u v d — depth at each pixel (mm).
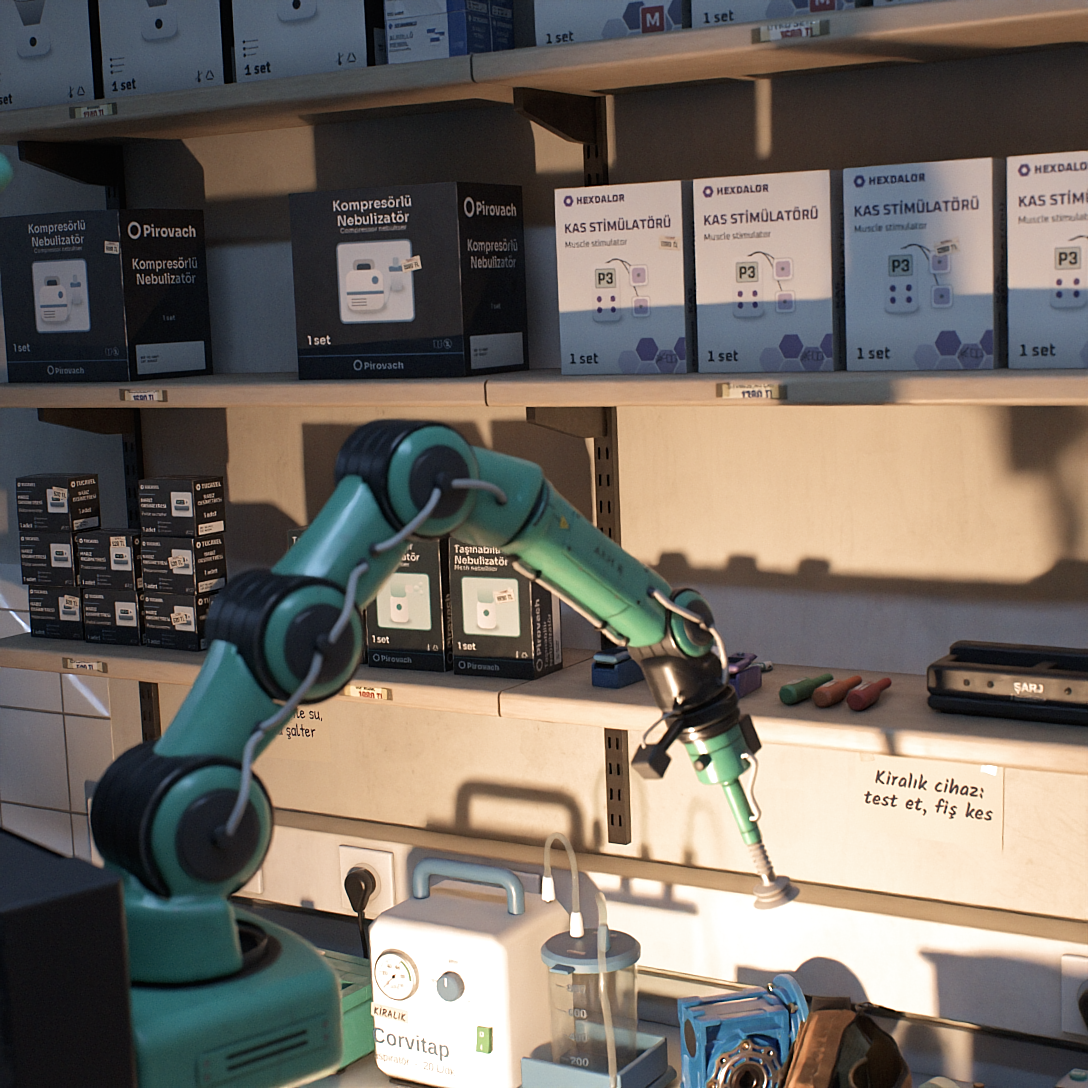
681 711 1656
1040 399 1680
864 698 1866
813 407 2078
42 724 2785
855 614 2084
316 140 2386
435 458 1433
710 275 1926
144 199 2550
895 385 1749
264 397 2146
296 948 1396
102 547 2399
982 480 1988
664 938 2191
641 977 2276
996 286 1784
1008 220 1764
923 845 2077
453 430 1458
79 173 2499
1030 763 1728
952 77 1949
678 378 1870
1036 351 1765
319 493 2457
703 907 2158
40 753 2795
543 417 2080
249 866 1351
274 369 2470
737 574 2154
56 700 2763
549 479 2270
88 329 2350
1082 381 1658
